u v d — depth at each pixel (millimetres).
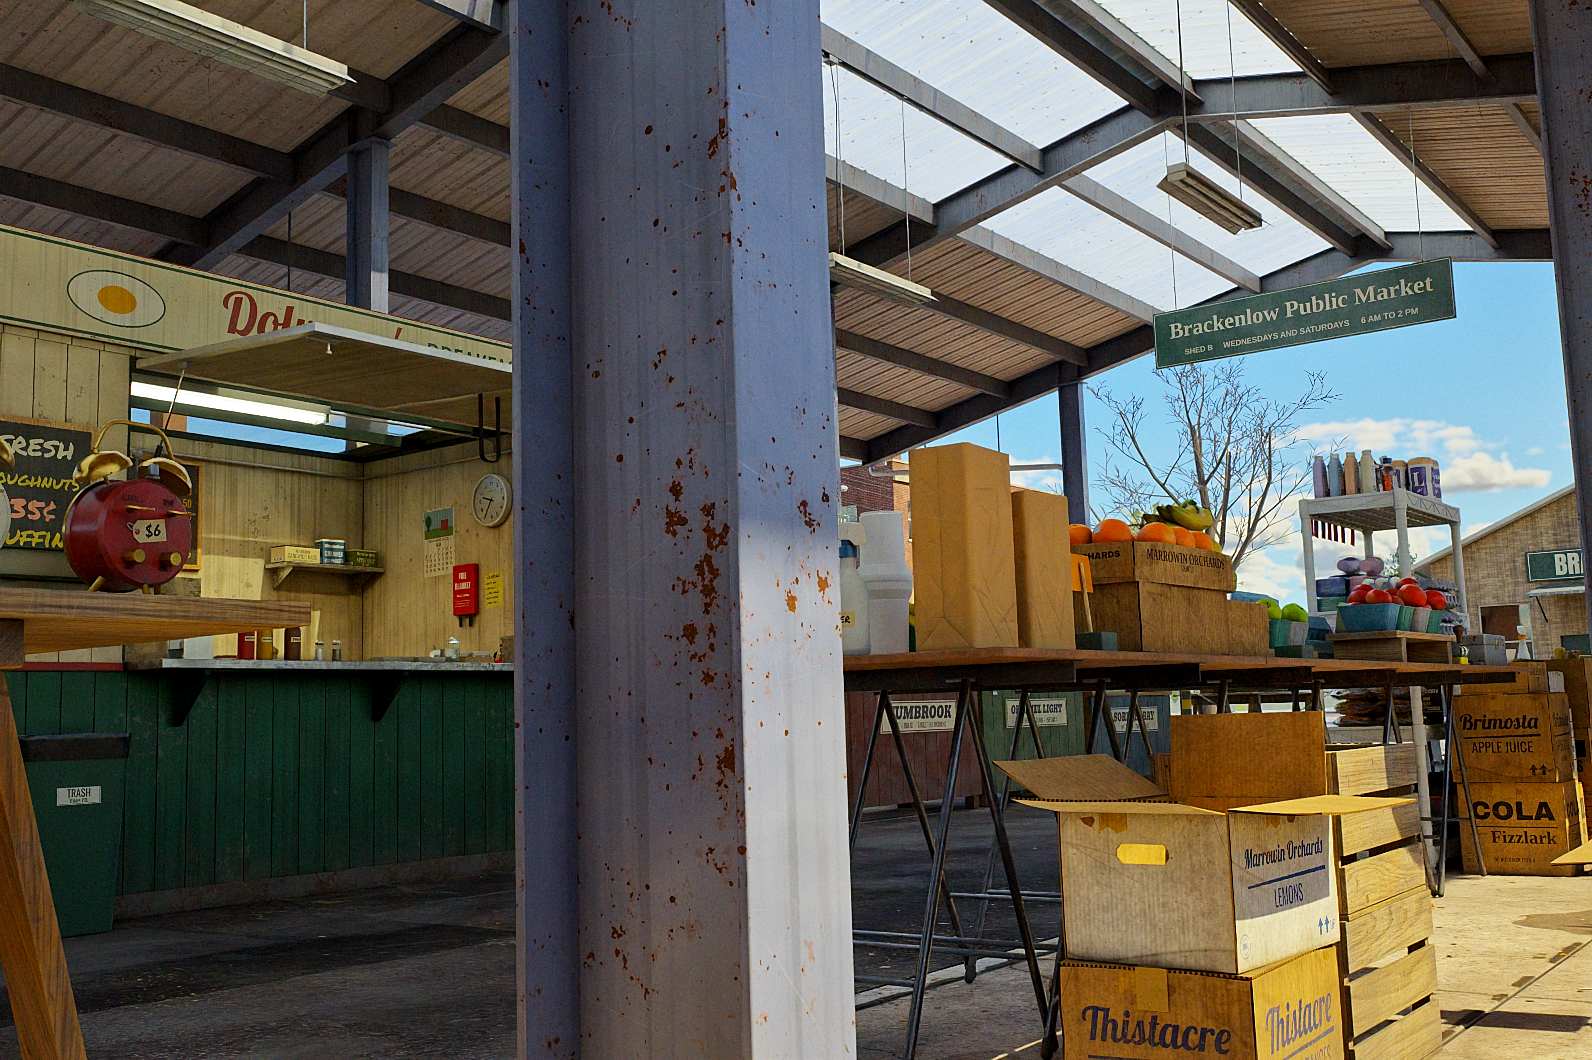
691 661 1338
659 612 1366
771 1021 1201
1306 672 3539
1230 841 2124
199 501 8504
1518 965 3633
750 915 1194
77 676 5379
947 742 9977
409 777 6479
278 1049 3096
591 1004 1378
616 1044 1355
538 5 1476
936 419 19628
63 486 5390
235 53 6877
